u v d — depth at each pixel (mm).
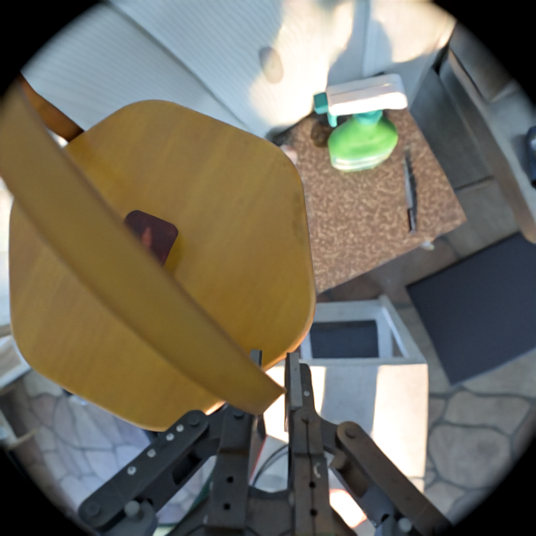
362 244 531
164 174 182
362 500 99
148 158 183
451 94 525
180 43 239
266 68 336
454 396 1336
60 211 56
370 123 308
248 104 396
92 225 58
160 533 1341
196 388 171
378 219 516
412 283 1314
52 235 56
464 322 1272
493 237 1187
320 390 718
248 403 98
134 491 84
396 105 274
